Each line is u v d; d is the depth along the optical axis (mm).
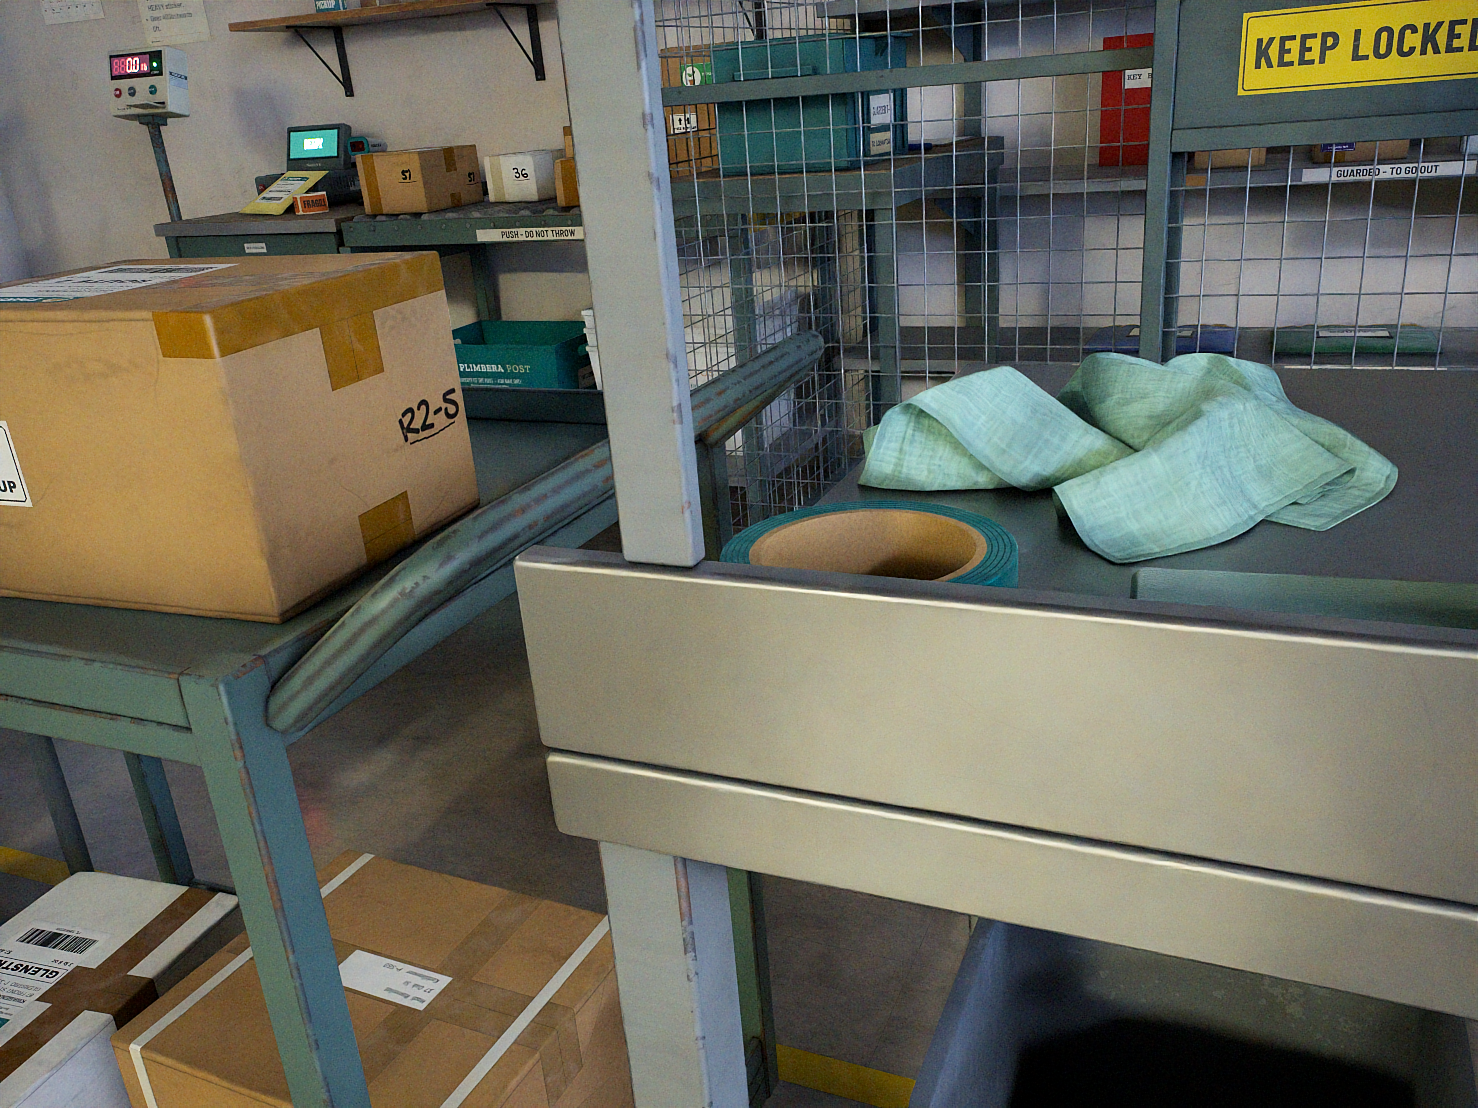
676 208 2117
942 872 357
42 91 4281
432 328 760
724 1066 460
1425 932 304
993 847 346
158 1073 961
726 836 385
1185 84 1652
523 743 2162
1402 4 1526
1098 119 2955
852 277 3346
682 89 1980
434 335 763
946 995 1494
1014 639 320
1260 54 1604
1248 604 376
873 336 3214
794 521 455
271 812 555
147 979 1131
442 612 662
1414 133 1557
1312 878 314
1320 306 2911
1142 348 1784
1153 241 1725
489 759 2118
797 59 1900
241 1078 922
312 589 673
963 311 3257
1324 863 308
